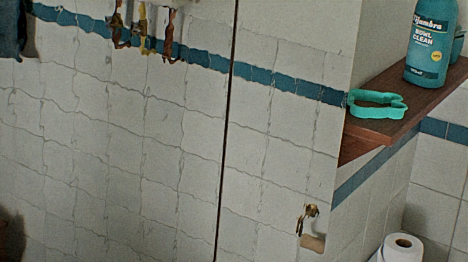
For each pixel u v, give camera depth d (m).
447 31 1.675
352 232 1.946
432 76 1.711
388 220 2.193
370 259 2.108
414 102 1.651
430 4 1.668
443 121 2.157
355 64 1.651
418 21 1.695
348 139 1.606
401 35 1.850
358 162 1.832
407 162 2.189
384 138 1.497
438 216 2.254
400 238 2.023
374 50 1.724
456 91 2.111
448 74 1.822
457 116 2.132
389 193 2.126
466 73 1.843
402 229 2.329
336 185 1.750
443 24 1.665
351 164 1.795
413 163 2.242
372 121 1.545
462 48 2.072
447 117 2.147
